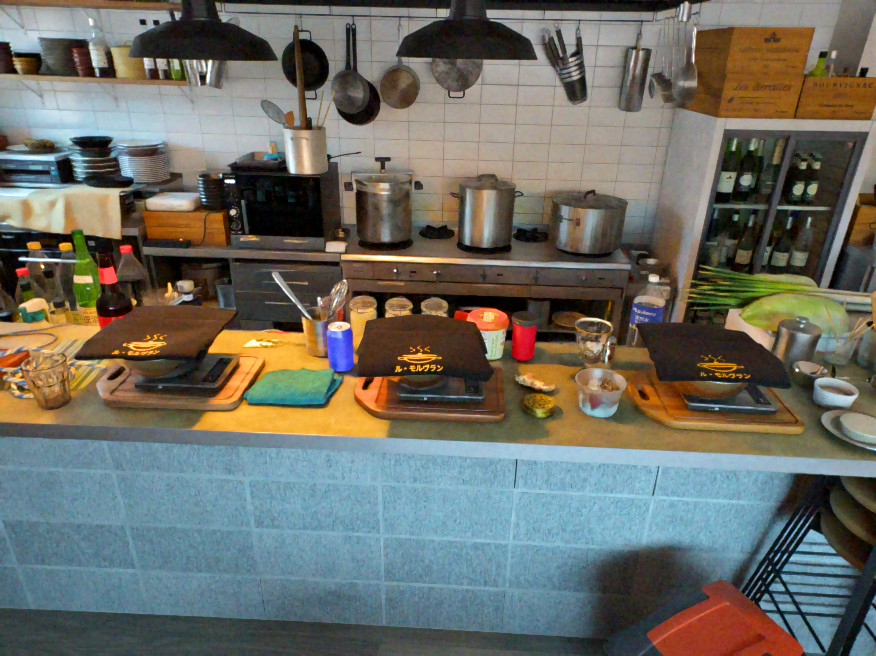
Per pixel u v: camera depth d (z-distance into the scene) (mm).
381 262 3108
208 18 1271
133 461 1768
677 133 3197
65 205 3044
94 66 3066
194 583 1973
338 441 1299
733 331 1496
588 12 3095
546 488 1738
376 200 3046
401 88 3179
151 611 2039
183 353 1312
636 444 1287
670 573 1854
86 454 1765
